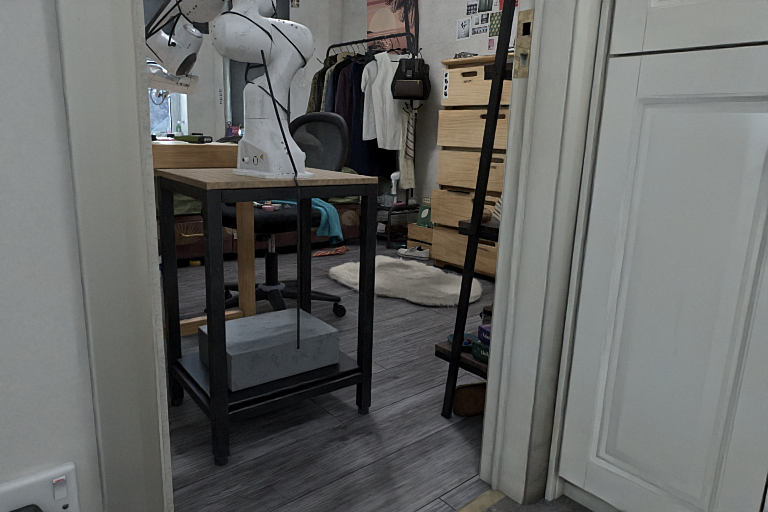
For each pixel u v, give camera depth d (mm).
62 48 466
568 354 1134
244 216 1817
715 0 849
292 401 1386
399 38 4034
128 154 516
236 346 1383
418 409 1595
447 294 2613
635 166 983
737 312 884
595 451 1114
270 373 1407
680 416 969
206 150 1690
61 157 493
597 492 1113
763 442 870
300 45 1342
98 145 495
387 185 4349
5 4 446
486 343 1456
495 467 1225
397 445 1407
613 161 1005
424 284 2759
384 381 1767
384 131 3828
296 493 1207
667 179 939
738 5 826
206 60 4548
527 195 1088
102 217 509
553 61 1009
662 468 1006
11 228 478
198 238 3090
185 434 1422
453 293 2634
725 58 848
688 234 923
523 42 1052
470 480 1274
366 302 1472
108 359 538
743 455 894
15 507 515
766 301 843
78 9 465
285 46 1322
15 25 453
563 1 980
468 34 3540
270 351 1394
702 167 894
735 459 904
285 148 1312
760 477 879
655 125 946
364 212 1425
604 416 1088
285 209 2123
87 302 516
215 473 1266
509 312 1143
